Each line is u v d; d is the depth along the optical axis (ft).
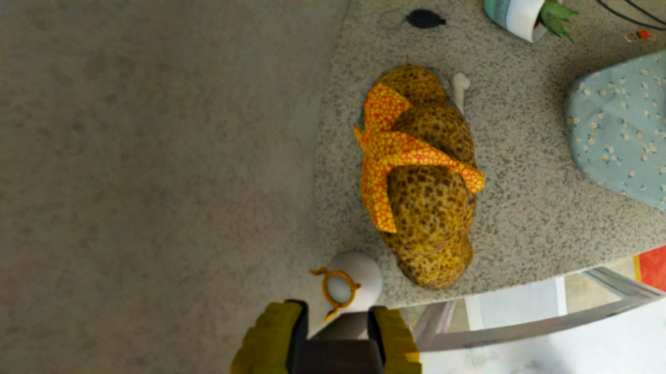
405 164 0.225
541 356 0.849
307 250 0.285
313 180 0.338
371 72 0.440
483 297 2.255
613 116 0.700
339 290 0.270
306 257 0.277
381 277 0.391
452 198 0.264
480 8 0.639
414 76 0.267
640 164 0.736
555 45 0.797
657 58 0.849
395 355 0.198
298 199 0.275
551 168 0.753
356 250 0.361
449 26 0.580
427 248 0.242
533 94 0.739
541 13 0.631
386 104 0.223
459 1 0.594
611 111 0.698
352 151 0.413
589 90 0.663
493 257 0.623
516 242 0.667
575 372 0.917
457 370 0.649
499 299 2.350
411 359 0.219
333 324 0.414
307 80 0.276
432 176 0.242
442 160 0.251
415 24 0.495
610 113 0.695
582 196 0.803
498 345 0.763
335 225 0.369
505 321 2.341
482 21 0.645
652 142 0.775
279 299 0.166
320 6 0.243
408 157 0.217
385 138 0.205
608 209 0.853
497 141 0.664
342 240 0.377
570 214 0.772
